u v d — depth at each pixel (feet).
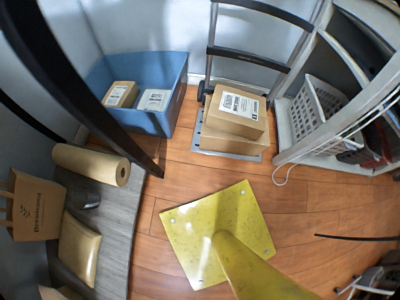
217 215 1.903
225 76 2.524
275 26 1.314
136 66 2.362
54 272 0.762
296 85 2.198
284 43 1.519
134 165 1.556
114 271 1.039
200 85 2.314
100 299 0.782
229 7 1.244
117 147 0.817
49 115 1.343
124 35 1.790
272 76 2.216
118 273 1.035
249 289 0.446
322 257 1.476
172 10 1.386
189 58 2.258
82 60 1.691
